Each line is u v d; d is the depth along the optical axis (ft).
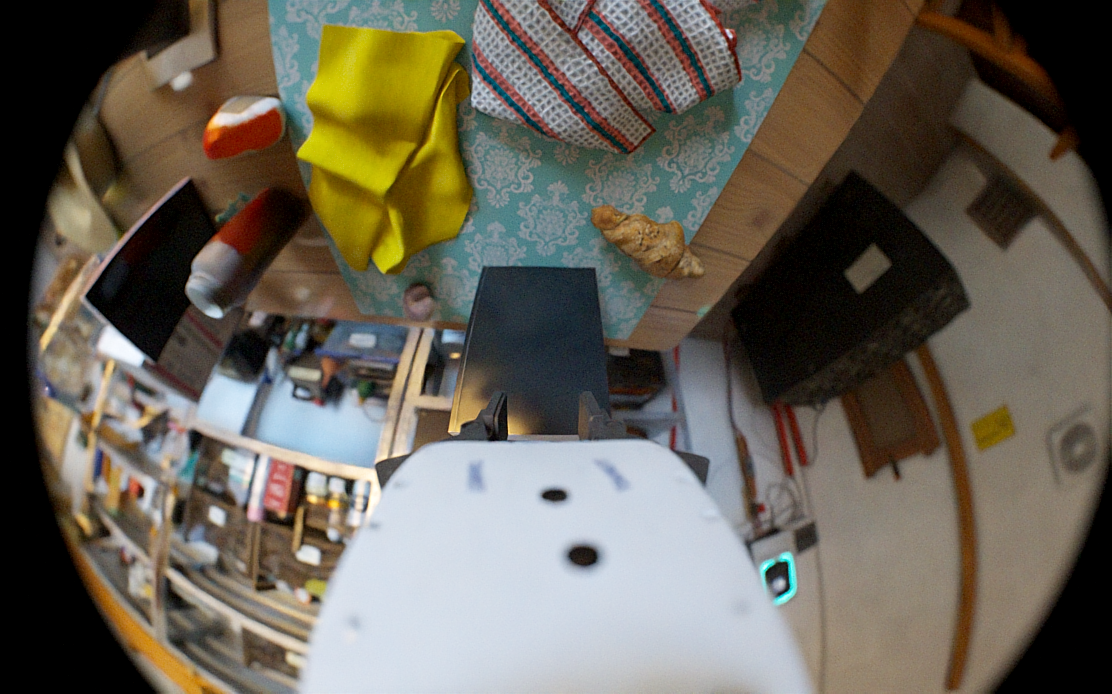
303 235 0.836
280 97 0.384
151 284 0.345
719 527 0.181
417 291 1.115
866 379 3.381
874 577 2.336
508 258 1.081
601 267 1.143
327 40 0.310
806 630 2.727
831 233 2.821
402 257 0.902
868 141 2.061
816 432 4.607
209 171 0.438
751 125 0.616
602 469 0.262
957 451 1.709
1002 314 1.216
